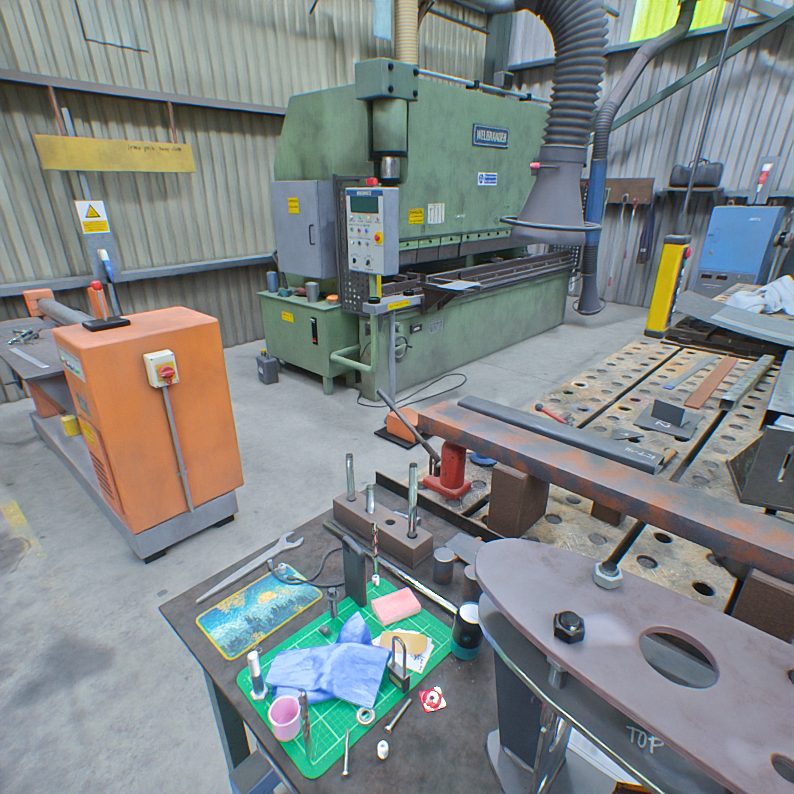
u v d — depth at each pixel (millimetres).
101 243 4022
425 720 791
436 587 1057
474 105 3905
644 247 6543
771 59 5461
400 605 986
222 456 2418
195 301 4983
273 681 824
